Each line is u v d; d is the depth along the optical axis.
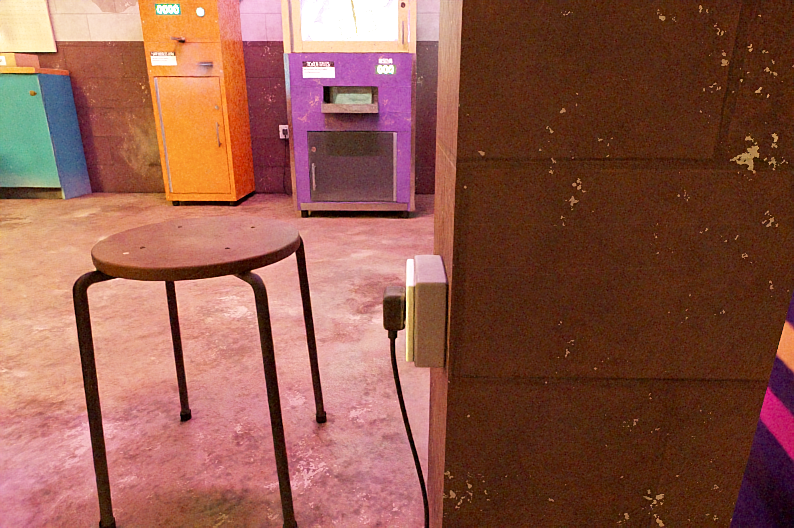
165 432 1.033
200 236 0.799
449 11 0.486
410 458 0.959
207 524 0.808
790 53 0.376
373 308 1.652
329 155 2.794
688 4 0.367
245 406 1.121
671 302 0.440
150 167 3.666
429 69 3.413
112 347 1.388
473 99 0.391
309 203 2.878
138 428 1.045
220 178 3.179
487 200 0.416
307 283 0.954
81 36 3.396
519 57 0.381
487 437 0.489
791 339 0.590
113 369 1.274
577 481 0.503
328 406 1.121
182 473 0.919
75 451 0.976
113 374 1.251
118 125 3.576
